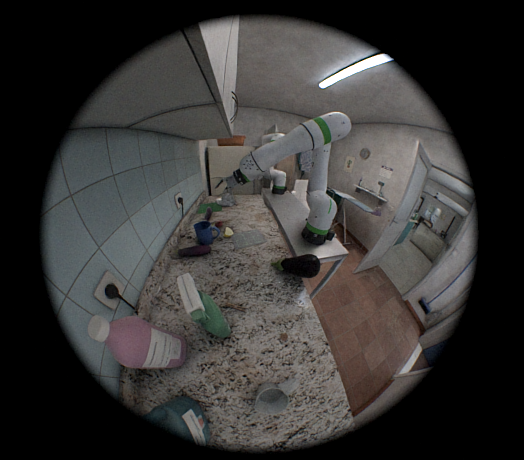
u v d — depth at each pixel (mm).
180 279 163
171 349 159
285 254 587
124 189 224
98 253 136
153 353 106
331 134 317
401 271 1423
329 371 177
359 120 1287
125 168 209
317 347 249
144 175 311
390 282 1275
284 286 442
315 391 134
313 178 605
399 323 695
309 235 625
